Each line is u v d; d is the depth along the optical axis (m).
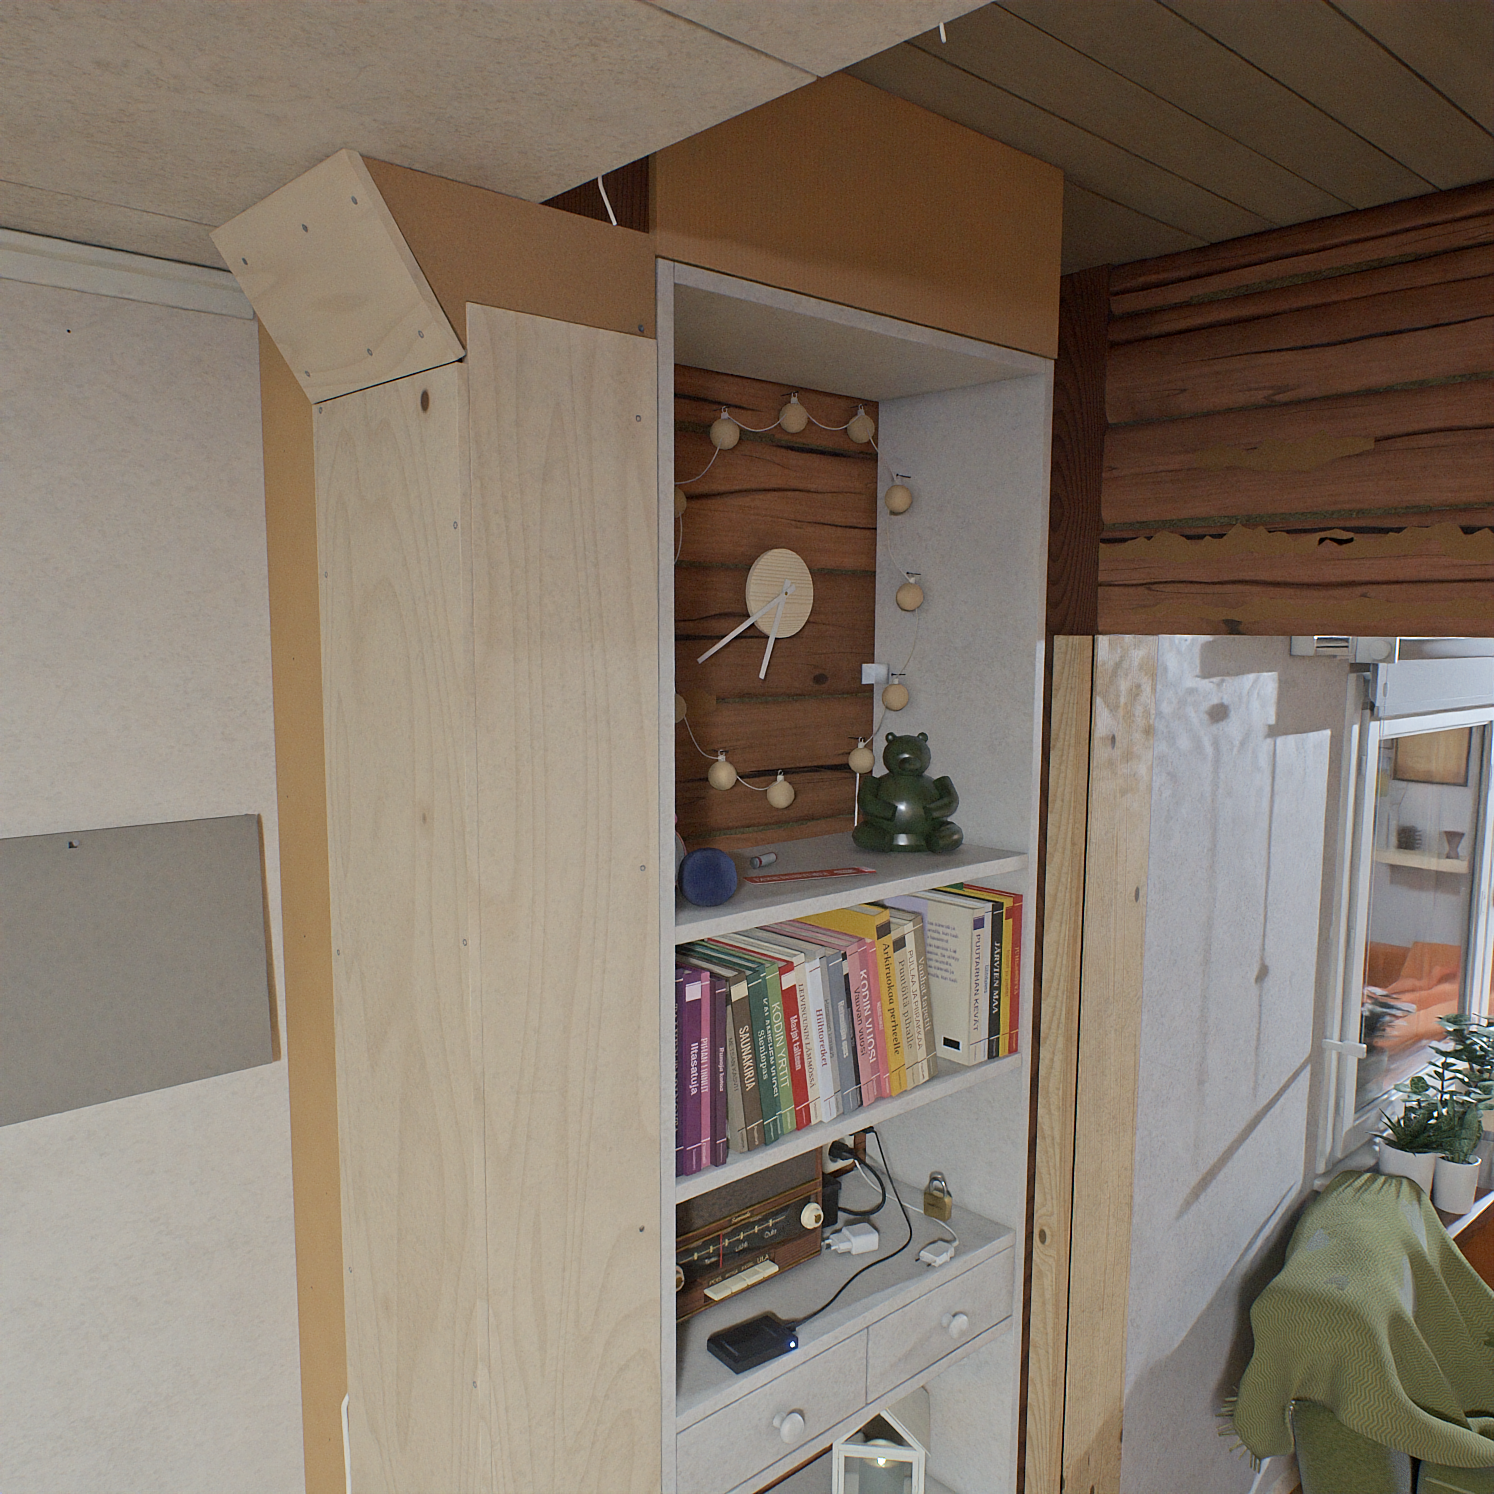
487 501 1.093
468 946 1.122
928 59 1.308
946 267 1.480
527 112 0.908
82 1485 1.359
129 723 1.320
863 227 1.379
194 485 1.343
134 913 1.321
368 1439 1.372
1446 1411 2.357
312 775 1.355
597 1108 1.238
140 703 1.326
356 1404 1.389
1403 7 1.192
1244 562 1.915
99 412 1.273
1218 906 2.496
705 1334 1.516
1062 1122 2.189
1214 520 1.956
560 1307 1.230
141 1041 1.331
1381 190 1.689
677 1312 1.522
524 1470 1.218
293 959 1.434
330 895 1.335
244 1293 1.464
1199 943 2.455
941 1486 1.917
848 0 0.743
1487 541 1.665
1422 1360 2.338
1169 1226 2.479
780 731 1.802
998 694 1.733
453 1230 1.186
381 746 1.219
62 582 1.265
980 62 1.315
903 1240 1.750
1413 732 3.093
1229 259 1.896
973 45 1.277
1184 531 1.987
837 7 0.752
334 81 0.858
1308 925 2.803
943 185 1.463
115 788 1.317
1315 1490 2.342
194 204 1.112
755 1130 1.418
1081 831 2.145
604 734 1.202
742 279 1.279
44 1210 1.307
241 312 1.351
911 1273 1.661
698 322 1.371
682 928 1.298
